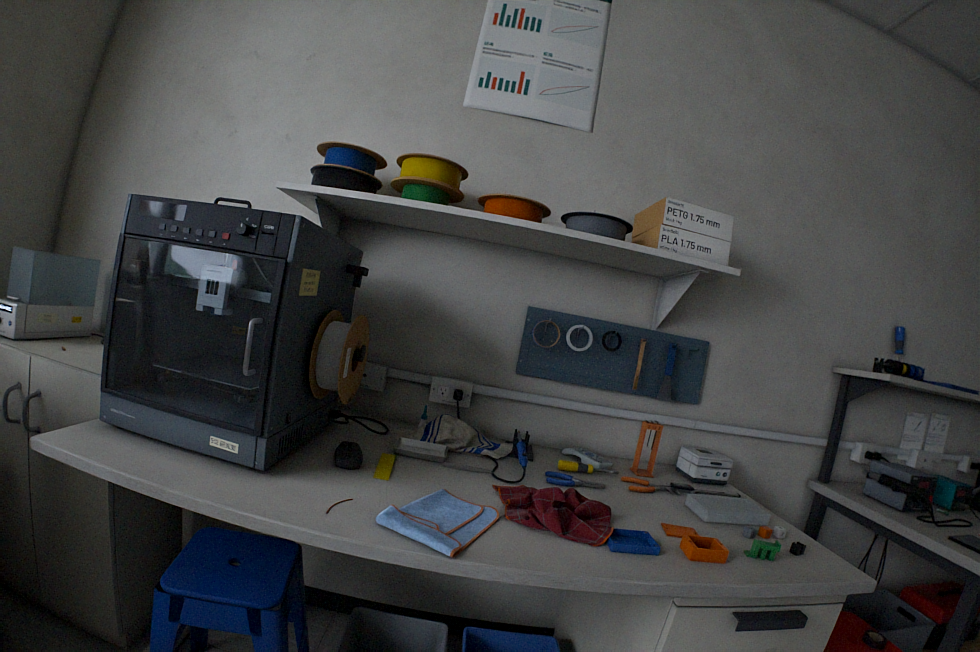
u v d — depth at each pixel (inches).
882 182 49.94
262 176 48.26
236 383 29.37
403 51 48.15
